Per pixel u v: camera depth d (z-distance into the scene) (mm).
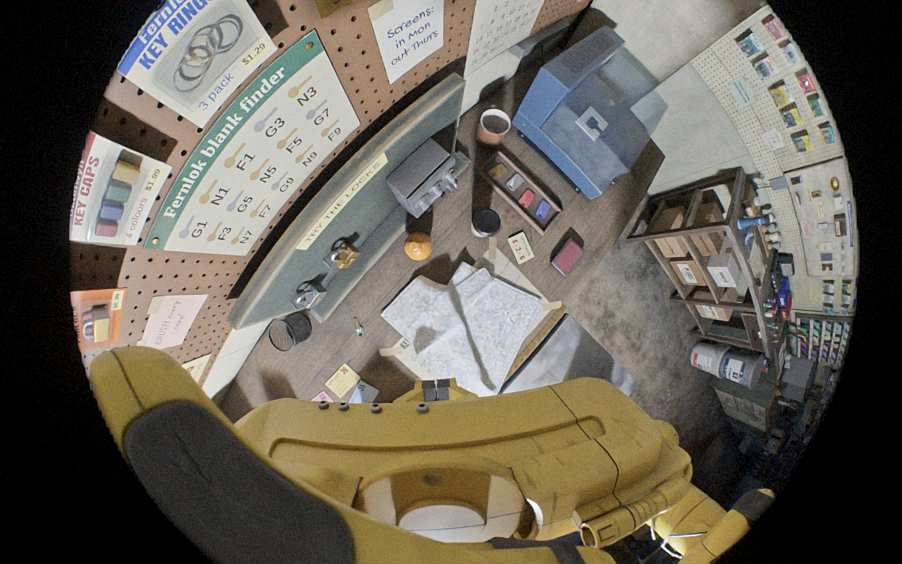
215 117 130
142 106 57
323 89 215
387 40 226
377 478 56
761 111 561
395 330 623
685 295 1597
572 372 689
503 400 115
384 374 615
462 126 664
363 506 54
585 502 54
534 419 96
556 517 53
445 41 304
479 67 457
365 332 614
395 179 430
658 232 1400
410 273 633
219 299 291
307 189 338
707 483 1931
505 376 647
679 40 401
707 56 631
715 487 1994
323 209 328
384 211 564
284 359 580
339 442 80
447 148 579
